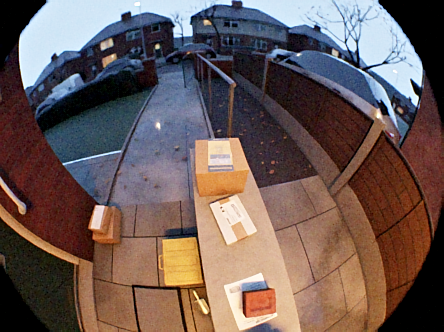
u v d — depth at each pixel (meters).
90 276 0.721
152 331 0.494
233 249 0.509
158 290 0.765
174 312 0.649
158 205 1.293
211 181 0.596
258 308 0.300
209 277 0.434
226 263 0.471
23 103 0.252
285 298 0.343
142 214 1.222
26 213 0.295
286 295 0.351
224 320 0.309
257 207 0.632
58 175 0.693
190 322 0.603
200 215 0.614
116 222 1.061
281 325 0.258
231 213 0.581
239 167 0.572
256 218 0.596
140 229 1.120
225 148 0.648
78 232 0.792
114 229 0.990
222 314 0.327
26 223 0.270
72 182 0.859
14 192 0.218
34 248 0.318
